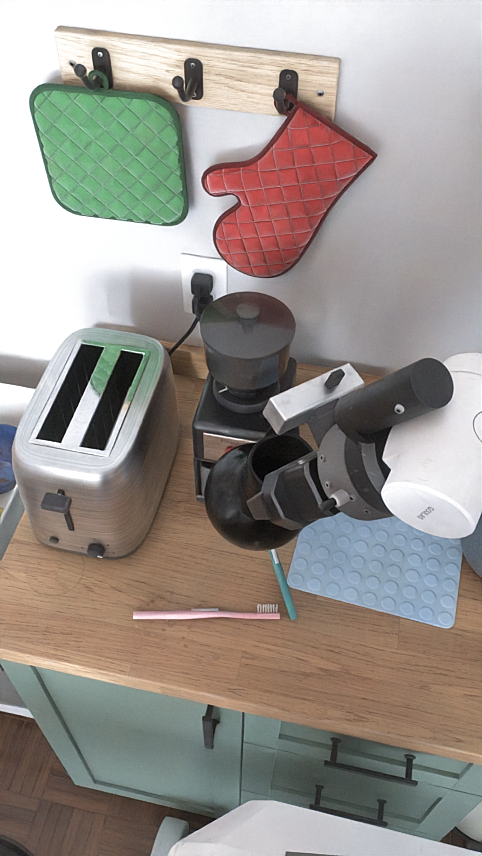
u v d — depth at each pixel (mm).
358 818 1199
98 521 966
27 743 1761
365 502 587
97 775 1547
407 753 1045
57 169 994
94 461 918
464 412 508
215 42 861
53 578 1030
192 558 1051
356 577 1033
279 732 1093
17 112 985
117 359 1022
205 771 1345
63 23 882
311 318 1152
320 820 426
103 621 993
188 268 1120
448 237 993
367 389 537
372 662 963
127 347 1035
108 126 927
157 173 965
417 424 525
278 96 802
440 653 971
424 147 905
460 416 507
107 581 1028
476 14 783
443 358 1158
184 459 1156
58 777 1717
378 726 914
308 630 988
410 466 499
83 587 1023
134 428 950
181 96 841
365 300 1103
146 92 908
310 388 646
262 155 914
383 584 1027
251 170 928
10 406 1357
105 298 1212
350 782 1209
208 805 1544
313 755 1116
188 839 407
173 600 1012
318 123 861
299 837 407
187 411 1214
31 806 1680
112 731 1273
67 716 1261
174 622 993
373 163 934
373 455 562
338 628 991
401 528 1081
